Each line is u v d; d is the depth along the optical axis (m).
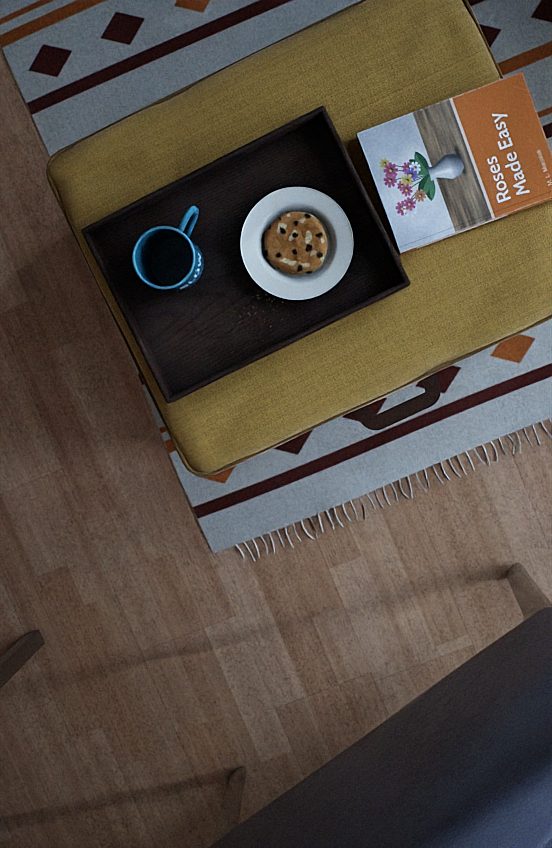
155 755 1.838
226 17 1.708
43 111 1.740
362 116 1.293
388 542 1.778
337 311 1.308
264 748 1.825
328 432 1.761
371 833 1.185
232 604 1.804
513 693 1.260
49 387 1.787
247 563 1.795
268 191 1.299
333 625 1.797
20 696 1.842
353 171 1.262
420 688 1.798
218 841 1.516
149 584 1.809
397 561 1.780
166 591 1.809
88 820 1.857
